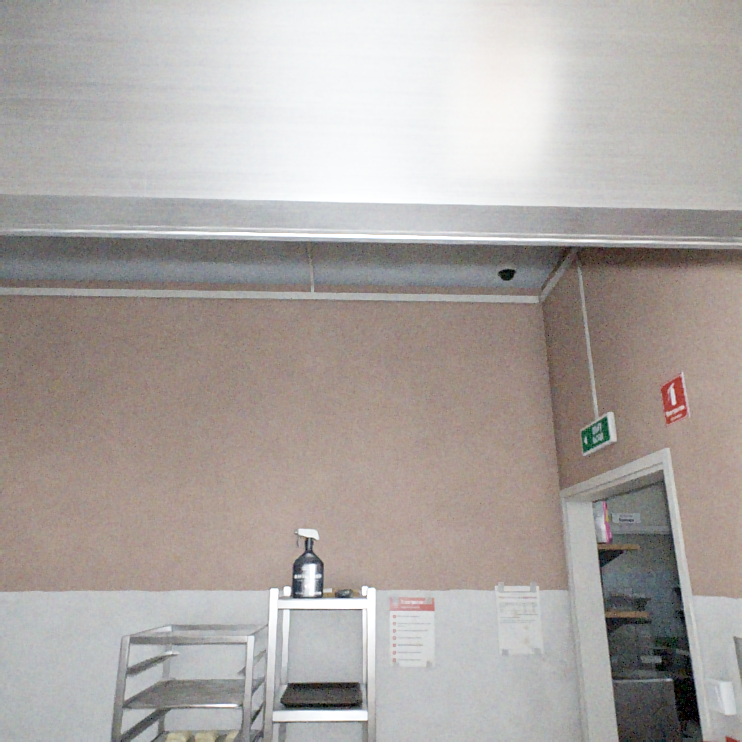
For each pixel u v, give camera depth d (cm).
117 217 58.2
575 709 281.3
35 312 329.6
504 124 65.1
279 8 68.7
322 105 64.9
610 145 64.8
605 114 66.0
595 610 287.2
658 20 70.4
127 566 292.3
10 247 302.8
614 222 59.2
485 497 309.2
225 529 299.3
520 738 276.8
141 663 236.5
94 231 60.7
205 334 329.7
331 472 309.9
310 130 63.9
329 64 66.6
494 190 56.9
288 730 274.1
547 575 298.9
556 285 320.2
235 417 316.5
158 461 308.1
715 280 182.6
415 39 68.1
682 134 65.6
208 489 304.9
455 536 302.8
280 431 315.2
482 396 325.4
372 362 328.7
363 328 334.5
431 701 279.9
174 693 240.7
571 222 59.2
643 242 62.9
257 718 275.0
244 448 311.8
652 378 219.3
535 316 340.8
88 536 295.8
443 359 330.9
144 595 288.7
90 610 285.8
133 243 299.4
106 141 62.4
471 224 59.5
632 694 291.6
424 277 333.9
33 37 66.1
